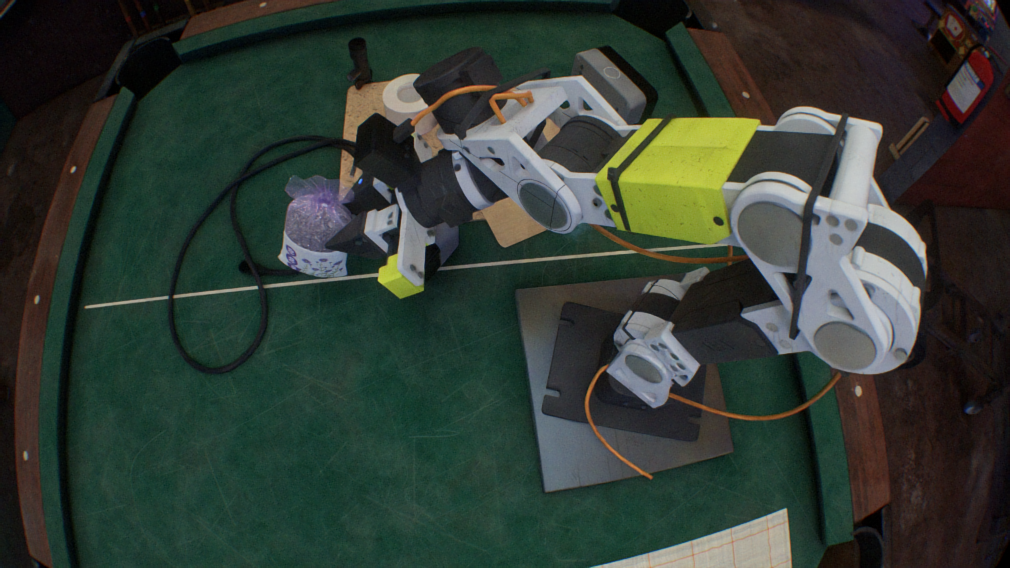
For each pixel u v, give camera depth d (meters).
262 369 0.500
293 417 0.481
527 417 0.496
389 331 0.526
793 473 0.471
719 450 0.469
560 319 0.523
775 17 2.143
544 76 0.319
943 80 2.350
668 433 0.468
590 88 0.291
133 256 0.548
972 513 1.014
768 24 2.091
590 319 0.516
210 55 0.718
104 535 0.389
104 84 0.645
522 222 0.586
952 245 1.580
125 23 1.580
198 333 0.511
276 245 0.563
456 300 0.545
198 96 0.672
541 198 0.287
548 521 0.452
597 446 0.470
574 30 0.753
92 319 0.506
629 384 0.418
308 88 0.674
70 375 0.469
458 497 0.459
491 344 0.526
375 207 0.423
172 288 0.526
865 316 0.164
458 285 0.552
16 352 1.163
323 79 0.682
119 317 0.511
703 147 0.219
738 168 0.198
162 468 0.440
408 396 0.499
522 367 0.517
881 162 1.732
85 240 0.530
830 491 0.424
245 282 0.541
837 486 0.425
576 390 0.484
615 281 0.545
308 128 0.640
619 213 0.258
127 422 0.457
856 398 0.468
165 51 0.731
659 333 0.325
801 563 0.422
